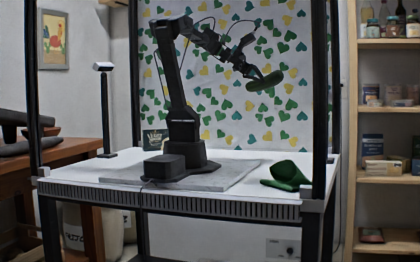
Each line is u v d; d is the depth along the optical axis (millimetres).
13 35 1954
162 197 1026
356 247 2074
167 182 1057
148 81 1773
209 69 1667
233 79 1635
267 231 1939
